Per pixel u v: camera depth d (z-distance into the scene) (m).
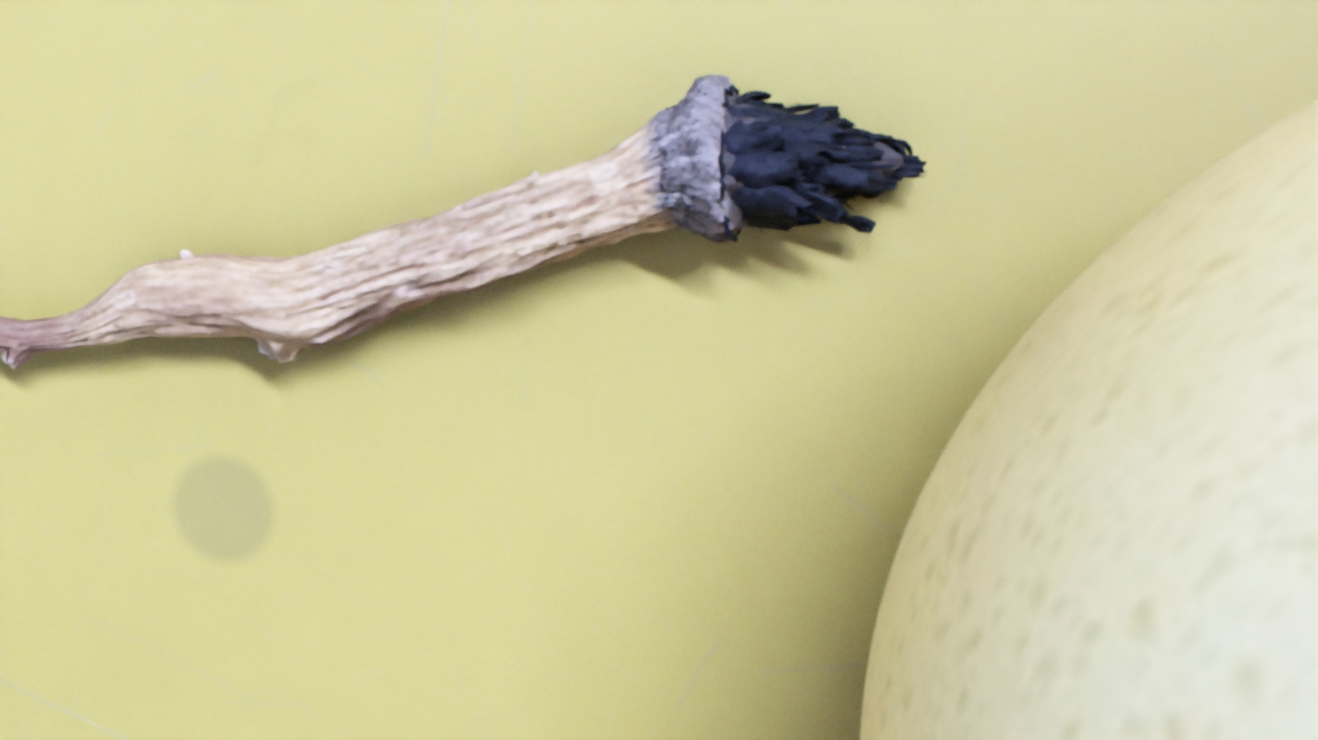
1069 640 0.075
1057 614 0.076
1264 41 0.114
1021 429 0.086
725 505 0.138
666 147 0.122
